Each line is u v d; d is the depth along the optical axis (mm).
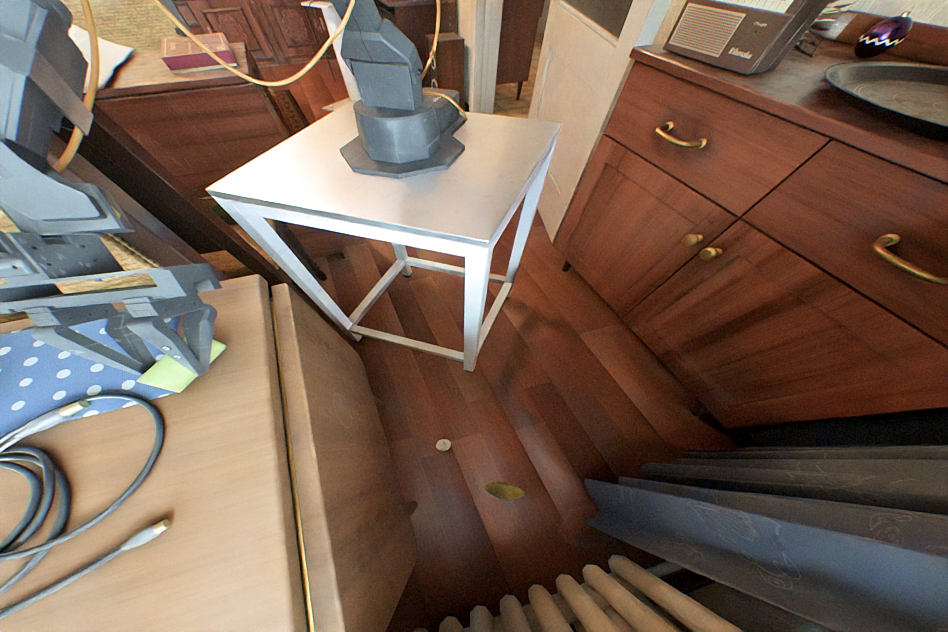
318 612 196
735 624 546
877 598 265
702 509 426
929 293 402
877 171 402
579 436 914
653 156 677
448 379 1028
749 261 585
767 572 361
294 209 457
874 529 291
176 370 247
